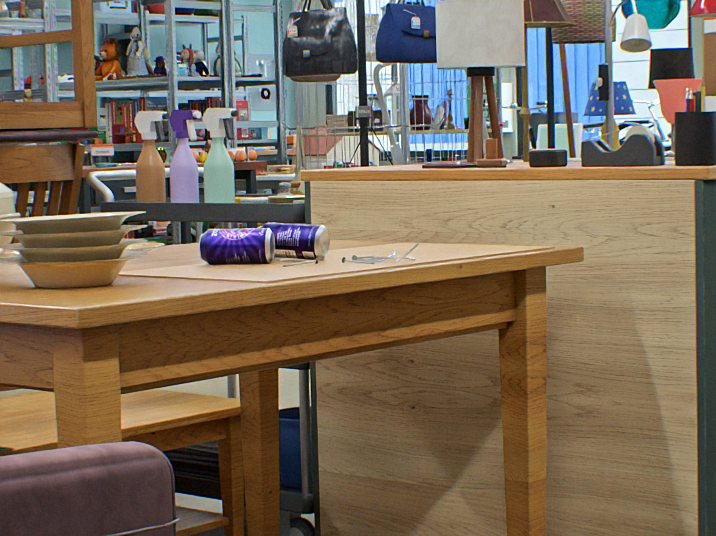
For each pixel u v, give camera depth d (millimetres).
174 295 2406
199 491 4128
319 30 5798
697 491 3191
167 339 2487
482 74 5501
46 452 1893
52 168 4267
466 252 3051
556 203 3345
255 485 3615
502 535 3492
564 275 3346
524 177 3389
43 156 4236
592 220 3294
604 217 3276
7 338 2481
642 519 3273
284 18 15703
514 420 3162
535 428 3161
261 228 2903
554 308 3367
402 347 3625
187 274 2732
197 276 2687
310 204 3763
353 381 3721
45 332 2424
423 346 3588
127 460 1959
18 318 2344
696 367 3173
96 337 2356
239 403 3892
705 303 3155
